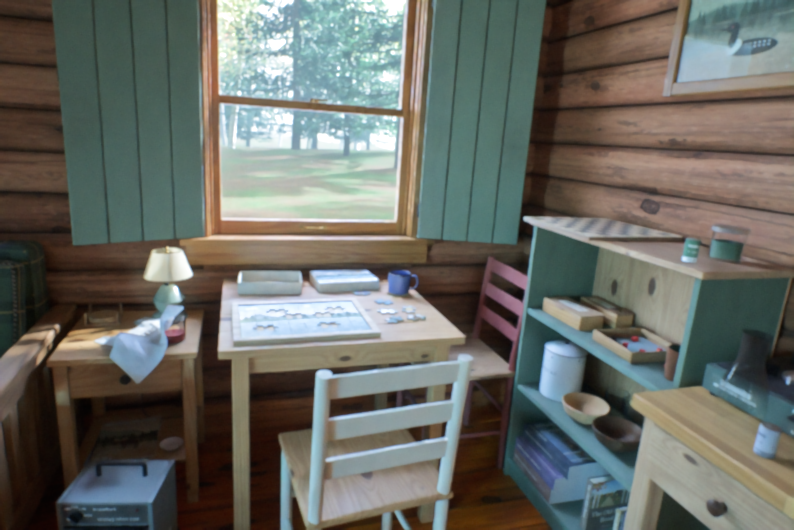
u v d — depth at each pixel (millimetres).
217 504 1874
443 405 1236
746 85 1417
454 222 2274
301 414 2410
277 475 2052
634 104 1905
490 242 2286
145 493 1438
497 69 2117
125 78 1752
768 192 1389
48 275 1997
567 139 2257
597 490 1696
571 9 2196
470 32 2090
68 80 1659
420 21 2177
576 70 2207
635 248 1452
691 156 1632
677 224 1674
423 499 1311
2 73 1791
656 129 1764
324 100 2173
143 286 2091
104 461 1489
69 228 1975
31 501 1596
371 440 1545
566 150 2247
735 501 958
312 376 2405
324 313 1768
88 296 2042
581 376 1910
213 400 2318
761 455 966
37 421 1701
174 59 1829
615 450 1598
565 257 1963
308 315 1732
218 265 2160
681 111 1674
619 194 1941
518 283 2096
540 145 2451
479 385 2362
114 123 1763
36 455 1661
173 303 1950
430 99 2159
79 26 1644
